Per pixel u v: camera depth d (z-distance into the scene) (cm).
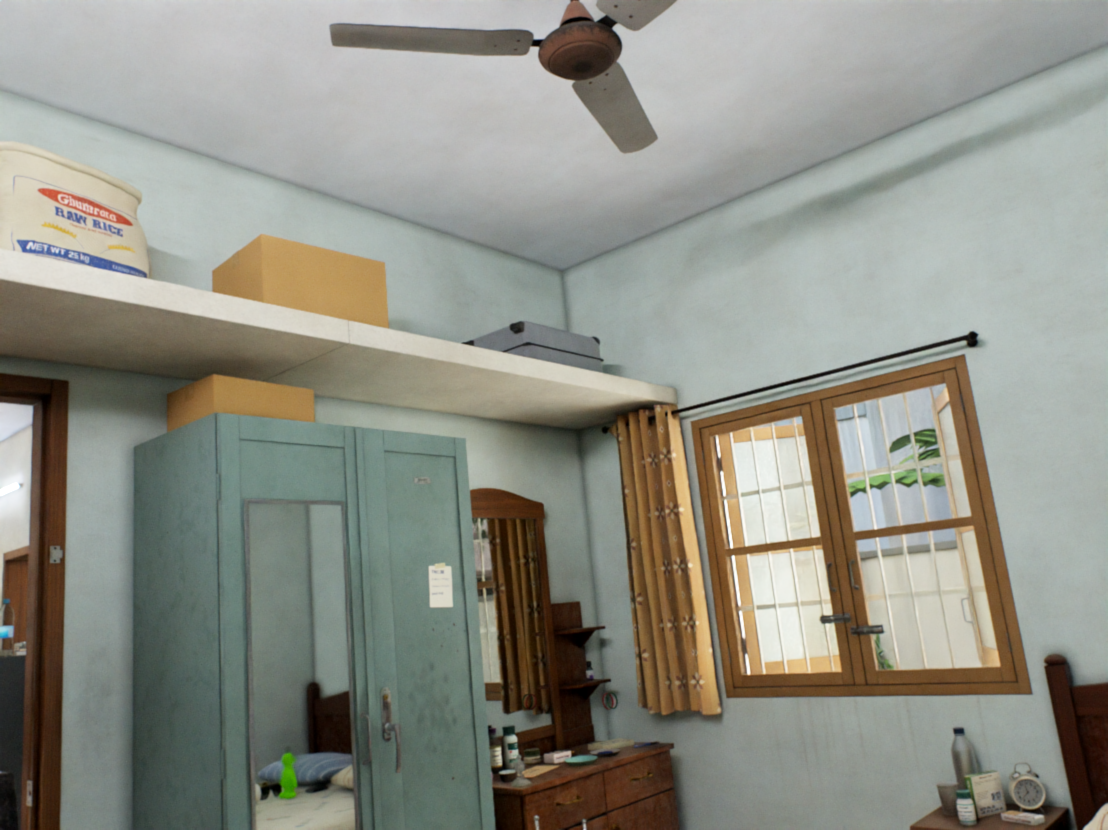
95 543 268.1
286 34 262.6
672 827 368.9
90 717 257.1
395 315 375.8
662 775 371.6
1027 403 314.9
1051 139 317.9
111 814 255.9
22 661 519.8
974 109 336.6
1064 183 313.8
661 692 385.6
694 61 295.3
